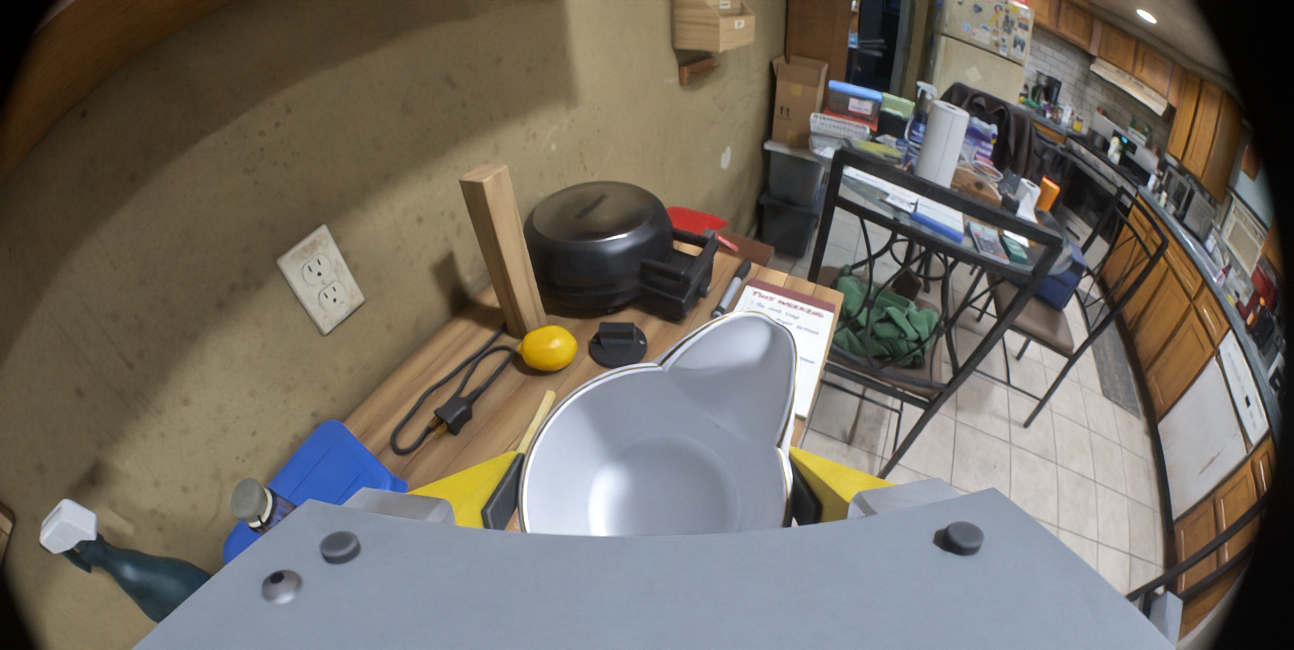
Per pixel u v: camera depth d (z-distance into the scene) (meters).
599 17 0.597
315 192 0.344
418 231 0.487
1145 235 1.107
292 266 0.345
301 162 0.316
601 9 0.591
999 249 0.815
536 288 0.507
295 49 0.252
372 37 0.317
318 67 0.284
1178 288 0.776
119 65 0.092
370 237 0.427
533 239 0.514
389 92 0.370
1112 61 1.020
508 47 0.480
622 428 0.157
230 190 0.257
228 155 0.242
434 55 0.394
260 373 0.344
